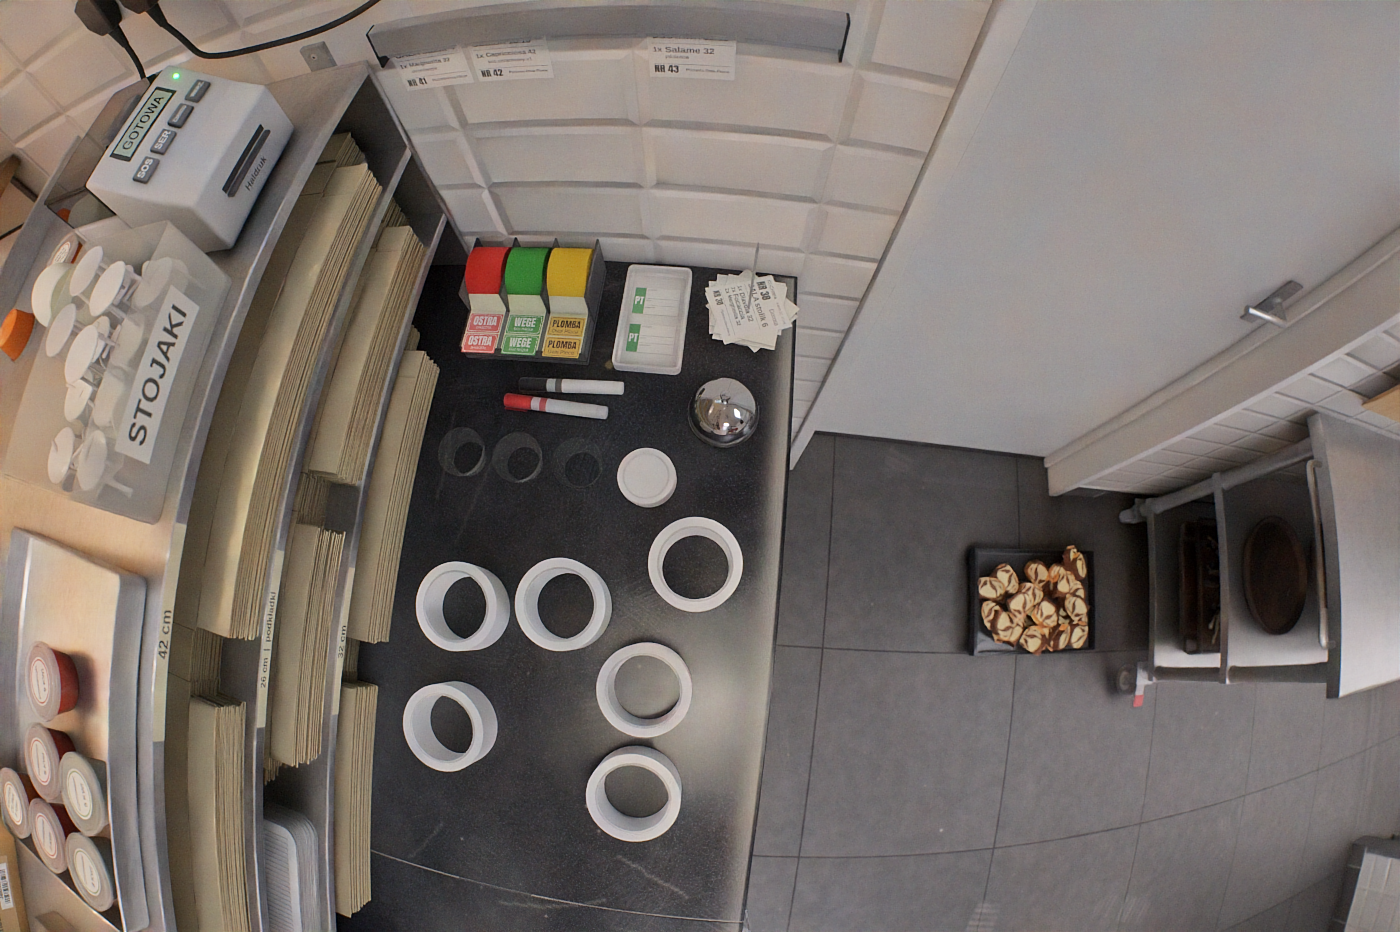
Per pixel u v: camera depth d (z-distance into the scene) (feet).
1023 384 3.971
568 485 2.276
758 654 2.105
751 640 2.119
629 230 2.334
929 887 4.336
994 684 4.858
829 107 1.585
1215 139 1.499
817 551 5.215
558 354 2.300
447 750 1.981
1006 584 4.788
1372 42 0.691
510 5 1.253
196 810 1.039
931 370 4.000
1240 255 2.045
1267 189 1.591
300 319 1.415
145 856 0.765
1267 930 3.643
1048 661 4.897
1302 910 3.619
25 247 1.197
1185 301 2.552
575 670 2.089
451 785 1.957
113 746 0.766
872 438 5.495
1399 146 0.954
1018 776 4.604
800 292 2.666
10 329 1.053
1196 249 2.137
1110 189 1.985
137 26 0.982
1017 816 4.491
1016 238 2.477
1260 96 1.207
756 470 2.290
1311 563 3.414
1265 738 4.475
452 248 2.421
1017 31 1.116
